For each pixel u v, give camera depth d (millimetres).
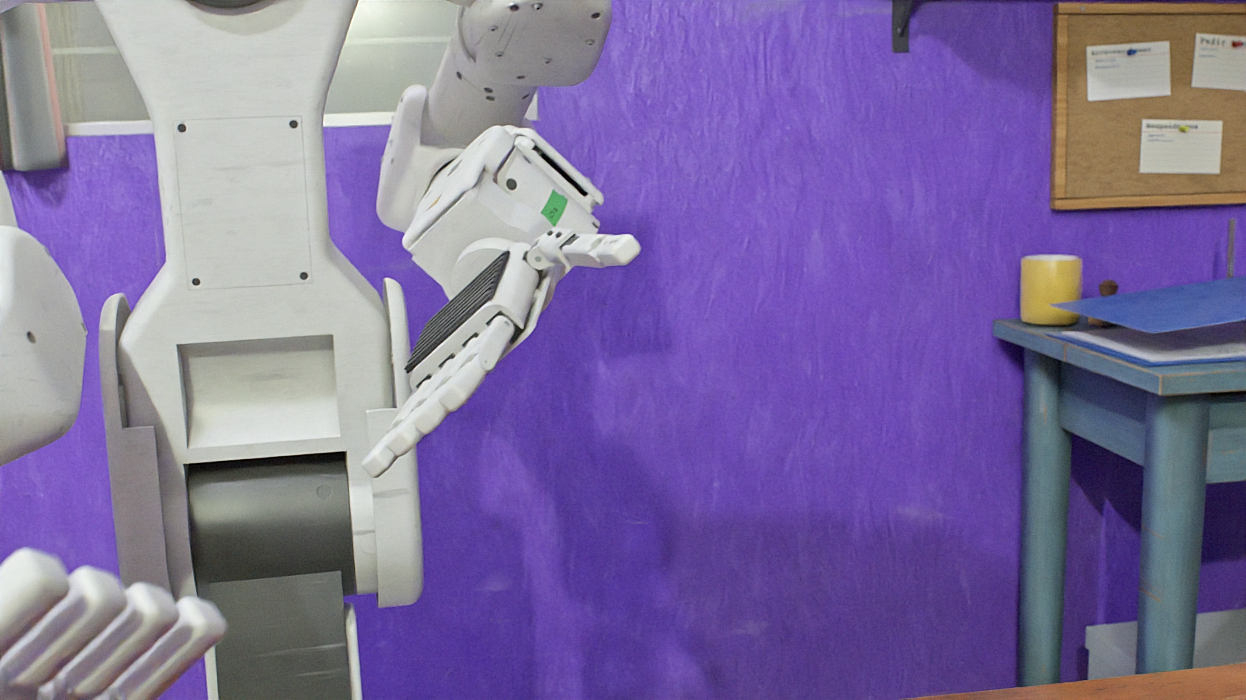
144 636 306
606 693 1857
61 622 285
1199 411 1433
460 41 1057
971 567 1901
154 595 308
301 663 944
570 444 1790
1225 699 598
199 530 924
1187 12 1789
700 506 1830
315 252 902
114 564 1733
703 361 1796
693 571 1844
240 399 943
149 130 1678
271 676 939
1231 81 1818
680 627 1855
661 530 1828
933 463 1866
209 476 940
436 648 1812
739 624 1867
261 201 883
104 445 1706
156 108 851
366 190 1698
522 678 1836
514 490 1790
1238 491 1941
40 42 1585
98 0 827
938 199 1804
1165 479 1443
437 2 7629
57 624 285
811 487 1847
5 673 288
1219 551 1954
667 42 1719
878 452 1852
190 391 935
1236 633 1742
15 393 656
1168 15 1791
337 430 947
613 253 620
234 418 939
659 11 1711
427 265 786
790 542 1857
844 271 1802
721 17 1723
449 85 1106
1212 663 1648
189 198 871
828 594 1878
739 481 1831
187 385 933
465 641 1816
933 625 1908
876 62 1761
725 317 1790
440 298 1734
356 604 1787
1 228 724
